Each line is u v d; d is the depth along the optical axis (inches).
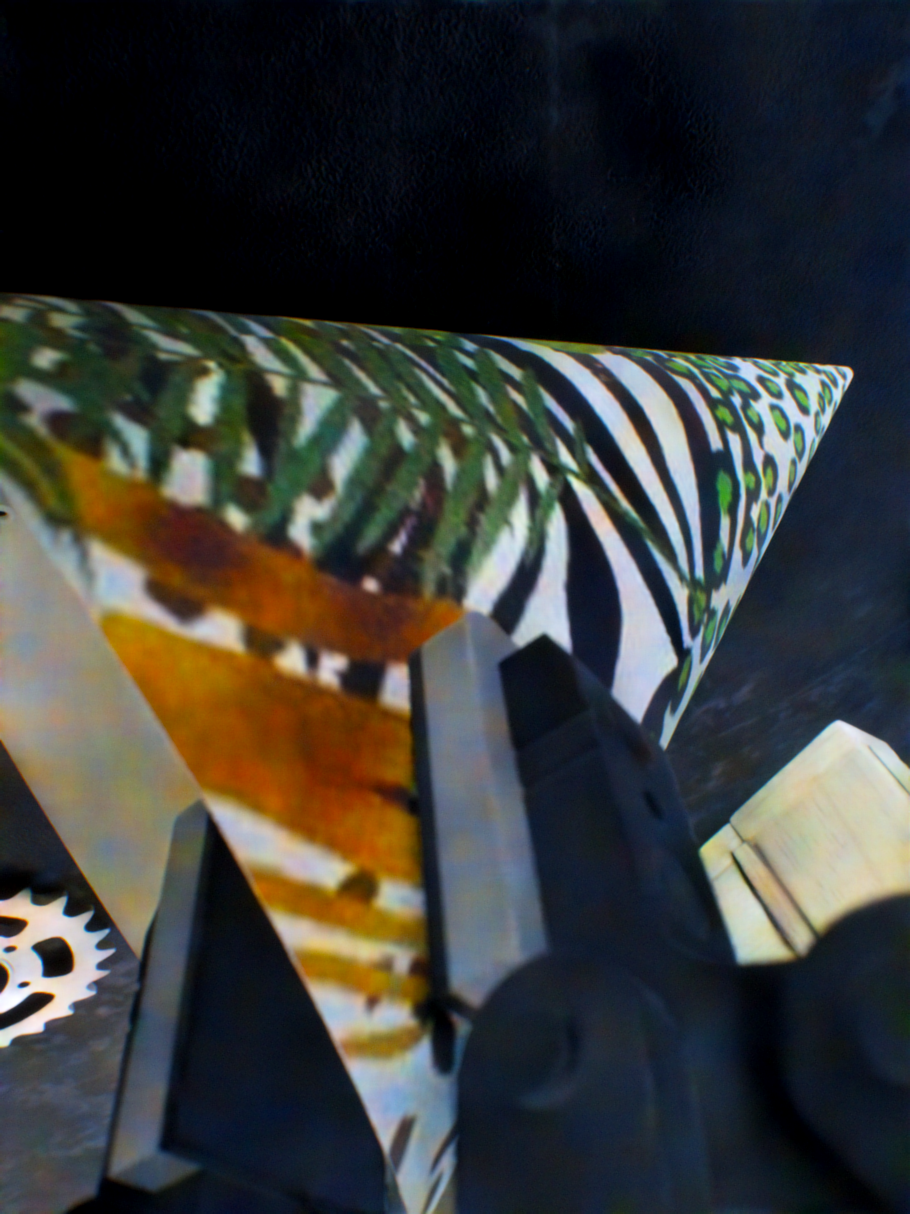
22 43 4.85
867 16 6.39
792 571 10.04
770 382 7.00
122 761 7.36
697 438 5.79
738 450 6.14
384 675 3.40
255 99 5.39
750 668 10.94
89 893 9.28
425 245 6.30
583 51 5.87
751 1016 2.01
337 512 3.58
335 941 3.01
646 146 6.42
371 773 3.24
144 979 3.52
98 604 2.78
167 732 2.75
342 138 5.69
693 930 2.70
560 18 5.70
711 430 5.96
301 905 2.93
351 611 3.40
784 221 7.20
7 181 5.21
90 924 9.47
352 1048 3.05
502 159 6.12
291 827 2.95
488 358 5.08
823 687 11.80
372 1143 3.28
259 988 3.24
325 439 3.79
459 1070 2.14
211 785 2.79
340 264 6.18
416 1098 3.39
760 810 12.79
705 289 7.34
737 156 6.71
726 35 6.13
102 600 2.80
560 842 2.64
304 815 3.00
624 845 2.49
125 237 5.61
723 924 2.81
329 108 5.56
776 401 6.88
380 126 5.72
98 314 3.93
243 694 2.97
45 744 7.22
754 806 12.86
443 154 5.96
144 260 5.73
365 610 3.44
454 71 5.68
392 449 3.98
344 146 5.72
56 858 8.79
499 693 3.16
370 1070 3.13
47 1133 11.94
